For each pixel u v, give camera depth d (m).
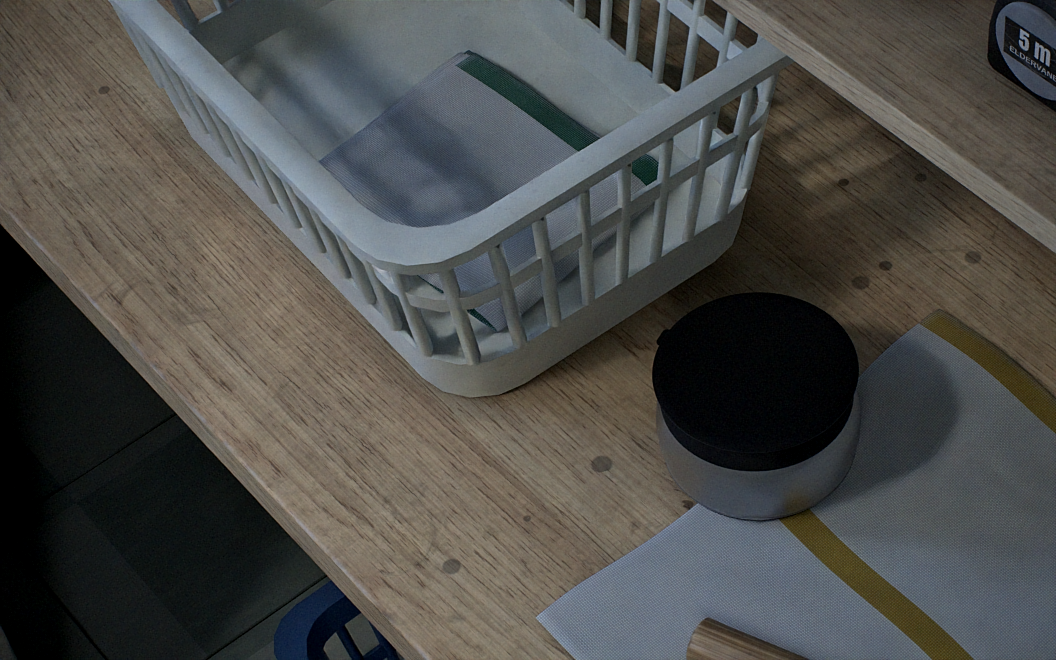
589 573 1.515
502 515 1.550
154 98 1.829
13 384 2.839
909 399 1.576
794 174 1.715
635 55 1.728
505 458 1.579
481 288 1.495
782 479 1.489
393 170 1.736
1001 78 1.175
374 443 1.597
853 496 1.532
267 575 2.629
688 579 1.503
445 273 1.461
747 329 1.529
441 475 1.575
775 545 1.514
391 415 1.611
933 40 1.196
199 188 1.764
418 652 1.492
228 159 1.719
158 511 2.699
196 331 1.675
